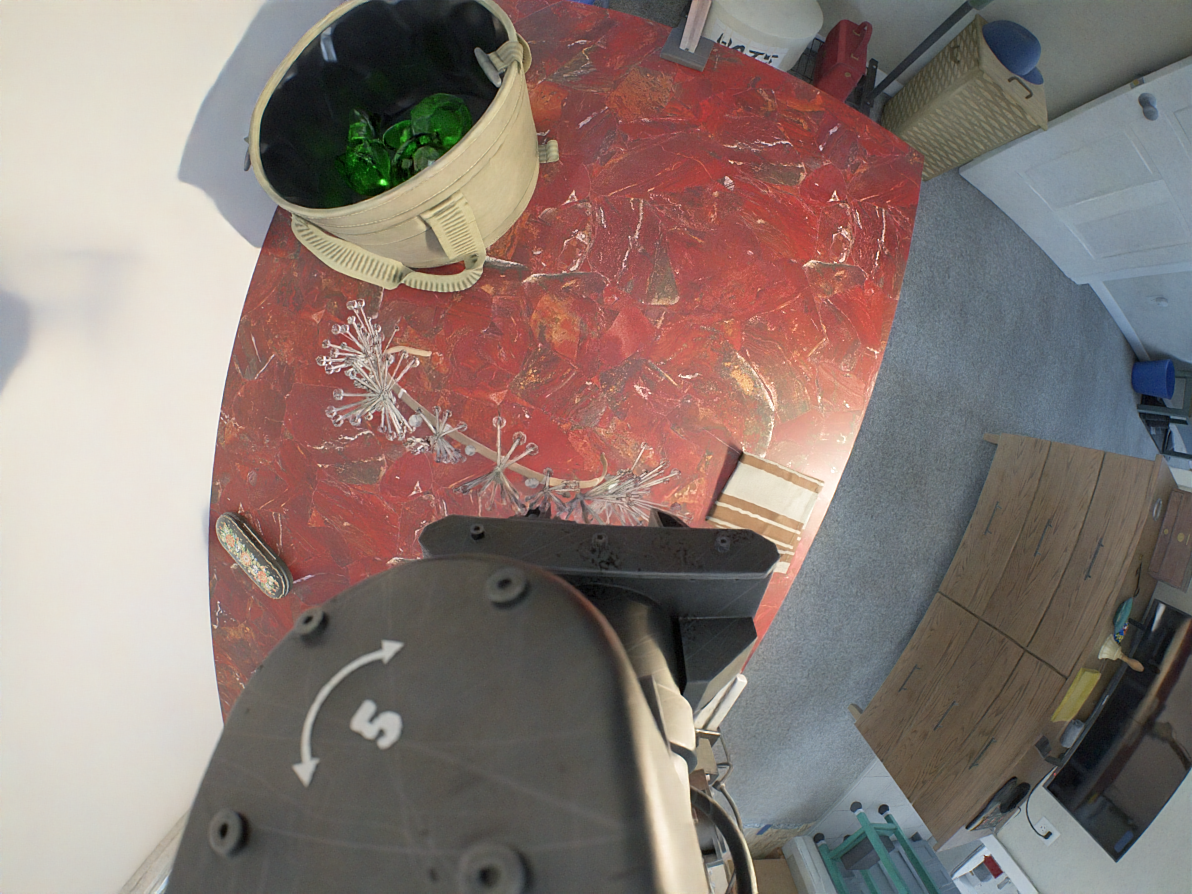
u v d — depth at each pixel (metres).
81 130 0.126
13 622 0.142
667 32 0.406
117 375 0.279
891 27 0.808
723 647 0.126
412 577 0.059
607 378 0.472
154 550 0.382
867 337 0.465
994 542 1.090
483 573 0.057
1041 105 0.550
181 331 0.358
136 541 0.346
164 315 0.323
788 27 0.786
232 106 0.278
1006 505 1.085
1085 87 0.459
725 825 0.093
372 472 0.486
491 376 0.471
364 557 0.502
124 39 0.110
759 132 0.429
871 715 1.301
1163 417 1.111
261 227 0.425
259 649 0.528
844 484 1.331
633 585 0.129
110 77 0.122
